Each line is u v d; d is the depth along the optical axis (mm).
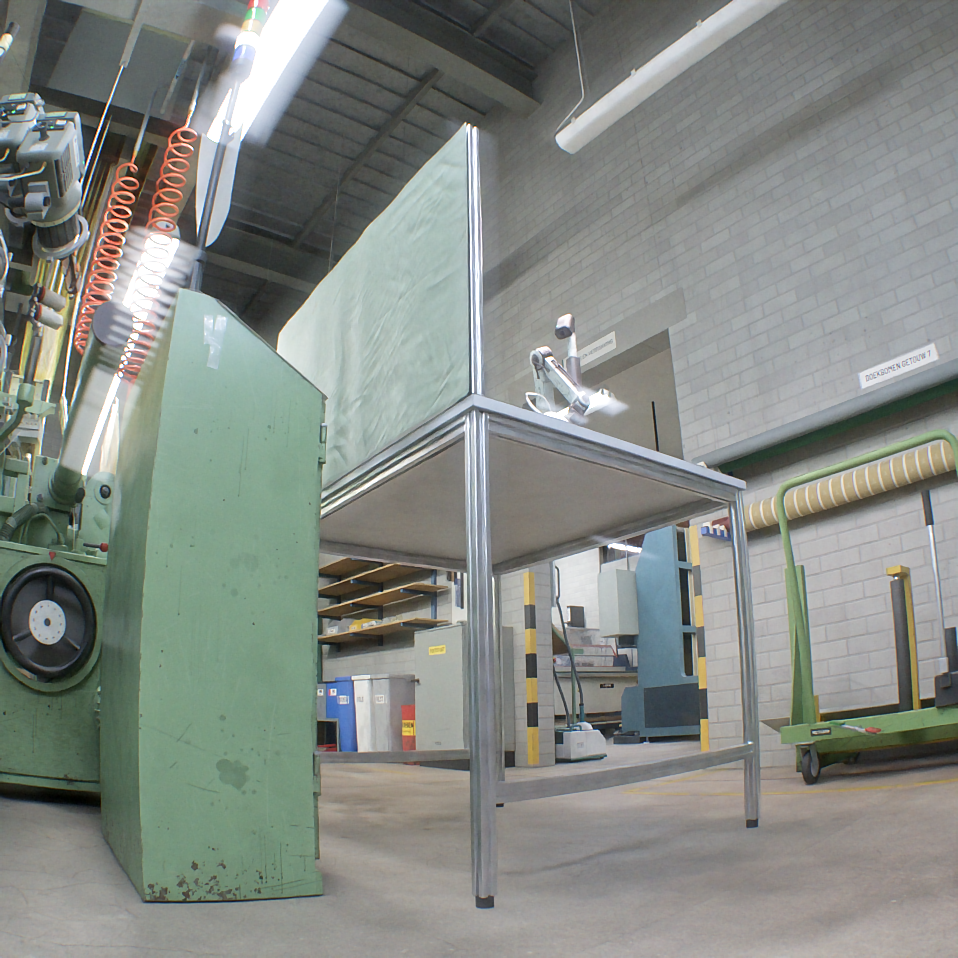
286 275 7650
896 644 2136
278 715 1243
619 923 1002
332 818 2215
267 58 2281
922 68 2667
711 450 3661
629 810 2261
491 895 1157
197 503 1237
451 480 1798
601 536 2331
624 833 1830
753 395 3476
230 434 1307
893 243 2843
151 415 1312
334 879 1346
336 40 5179
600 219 4630
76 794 2057
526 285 5215
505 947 922
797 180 3338
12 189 1564
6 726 1698
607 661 9764
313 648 1338
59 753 1788
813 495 2968
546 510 2073
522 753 4508
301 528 1361
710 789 2578
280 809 1198
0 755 1662
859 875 1017
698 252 3888
